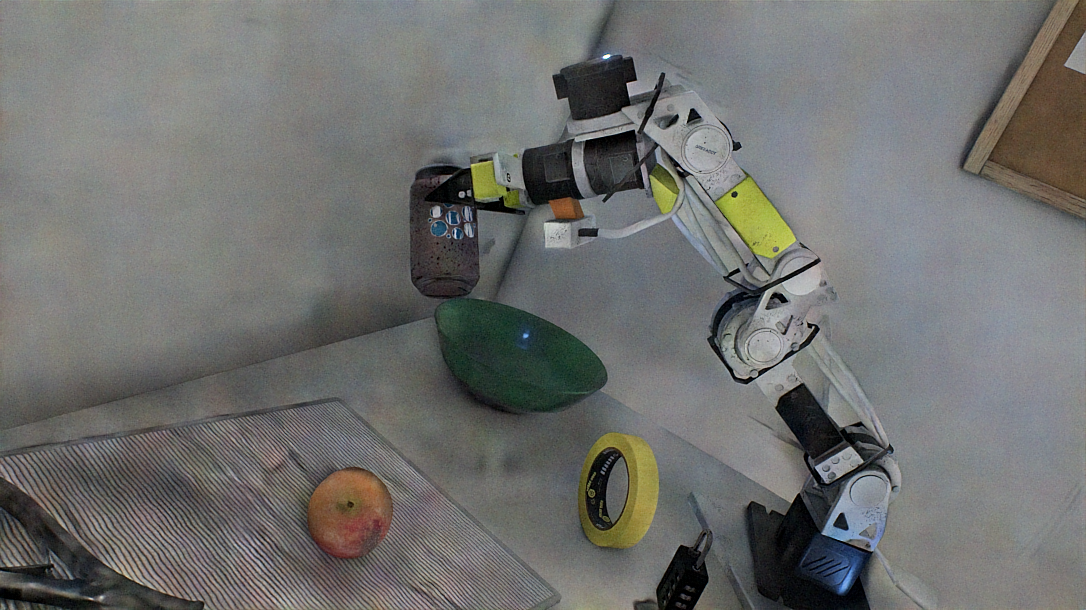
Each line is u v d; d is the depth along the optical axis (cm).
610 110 73.0
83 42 58.0
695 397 129.8
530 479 89.5
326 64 79.7
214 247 78.6
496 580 71.4
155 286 74.6
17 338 65.0
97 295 69.6
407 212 104.8
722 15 120.5
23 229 61.0
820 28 115.3
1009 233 109.0
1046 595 112.9
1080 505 109.8
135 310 73.9
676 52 123.9
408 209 104.7
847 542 86.6
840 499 84.9
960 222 111.2
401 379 98.8
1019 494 112.6
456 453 88.5
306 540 66.7
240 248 81.7
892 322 116.4
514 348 112.9
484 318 111.7
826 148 117.0
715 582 85.4
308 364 93.4
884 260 115.8
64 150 60.7
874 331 117.5
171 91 66.1
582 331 136.3
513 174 74.9
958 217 111.3
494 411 100.7
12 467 61.5
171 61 64.8
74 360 70.8
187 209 73.5
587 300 135.2
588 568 78.9
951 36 108.8
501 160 72.6
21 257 61.9
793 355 80.7
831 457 83.5
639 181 74.7
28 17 54.1
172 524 62.6
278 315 92.2
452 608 66.1
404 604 64.4
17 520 57.3
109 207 66.4
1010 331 110.5
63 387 71.2
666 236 128.3
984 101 108.3
